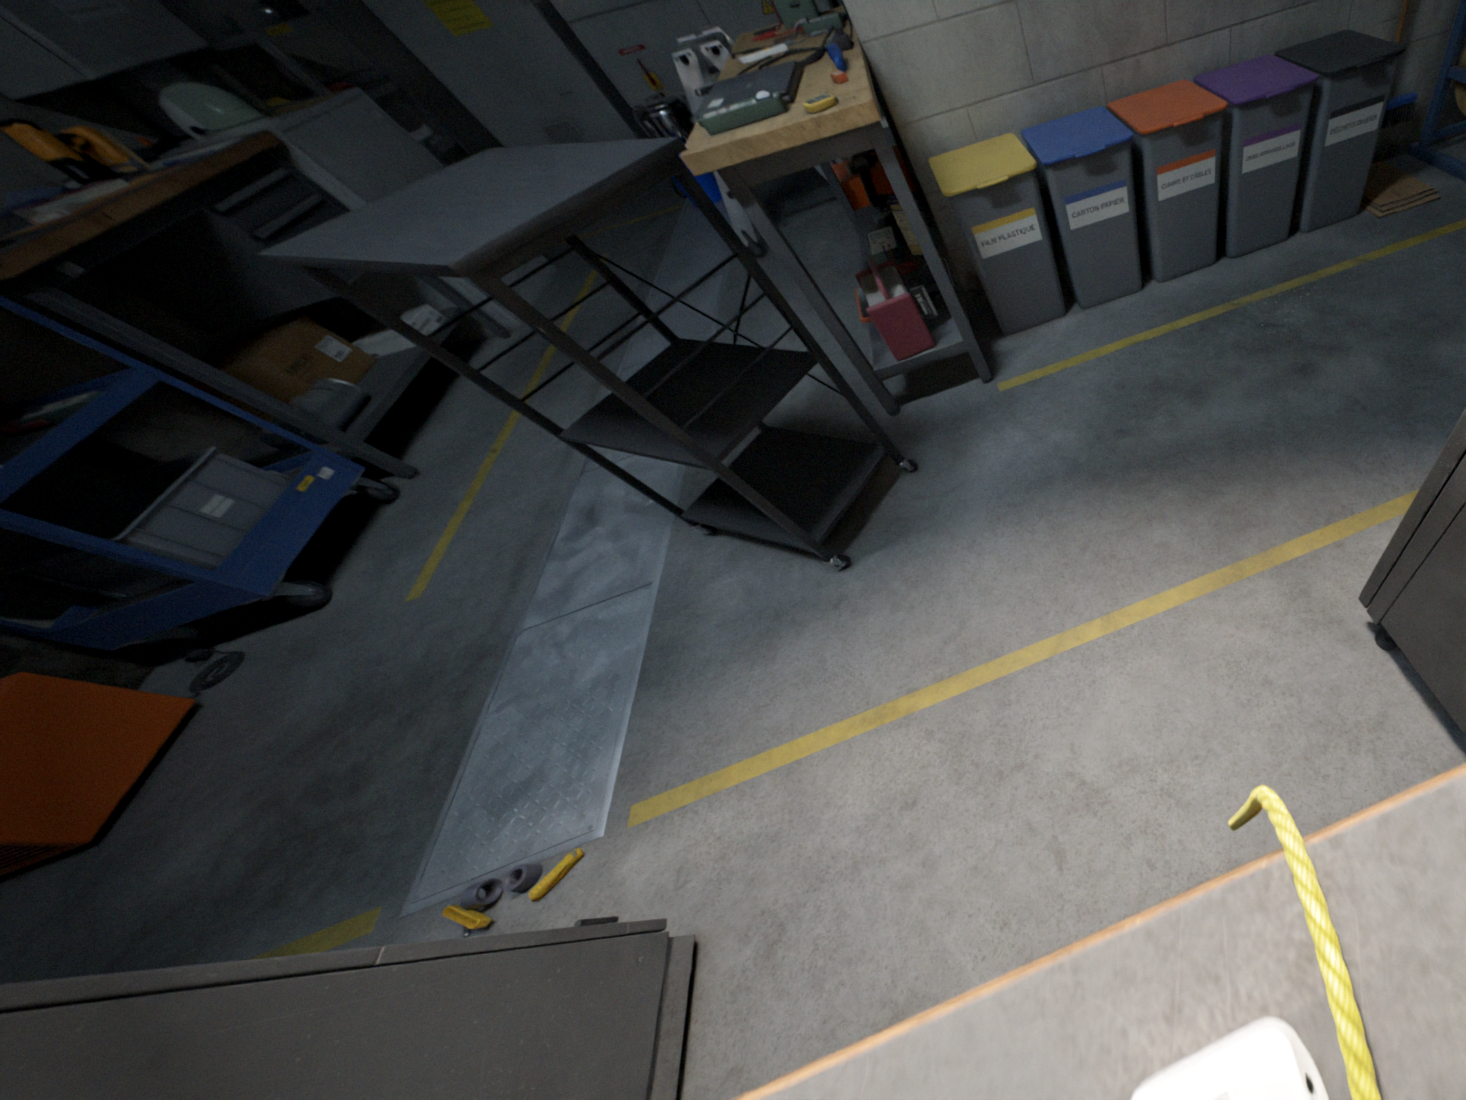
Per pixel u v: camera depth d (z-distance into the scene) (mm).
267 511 1570
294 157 1989
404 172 2340
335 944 1050
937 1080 159
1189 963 166
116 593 1453
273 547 1554
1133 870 926
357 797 1234
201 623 1600
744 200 1198
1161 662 1138
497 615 1507
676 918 988
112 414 1369
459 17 2991
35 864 1256
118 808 1314
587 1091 712
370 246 770
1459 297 1700
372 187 2184
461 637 1478
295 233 1907
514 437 2044
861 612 1329
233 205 1771
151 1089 441
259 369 1868
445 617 1533
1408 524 798
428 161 2472
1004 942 893
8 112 1711
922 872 972
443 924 1042
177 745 1403
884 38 1481
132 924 1135
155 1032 451
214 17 2341
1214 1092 140
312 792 1259
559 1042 703
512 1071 650
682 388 1238
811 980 902
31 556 1370
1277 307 1811
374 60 2571
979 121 1702
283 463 1734
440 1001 615
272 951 1060
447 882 1086
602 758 1197
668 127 3218
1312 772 974
